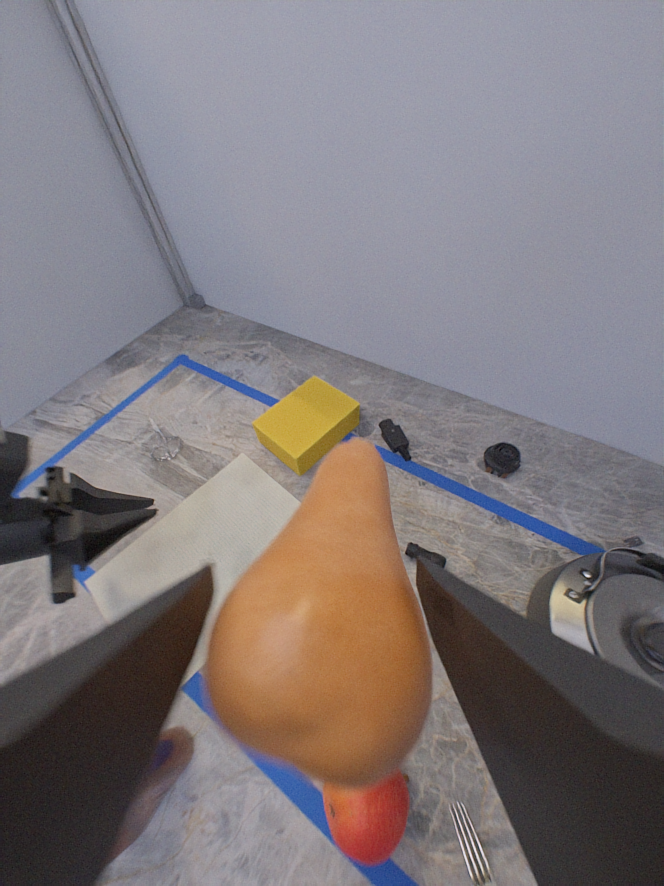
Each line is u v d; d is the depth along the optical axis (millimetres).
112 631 60
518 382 499
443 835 282
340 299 575
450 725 323
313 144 415
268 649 69
